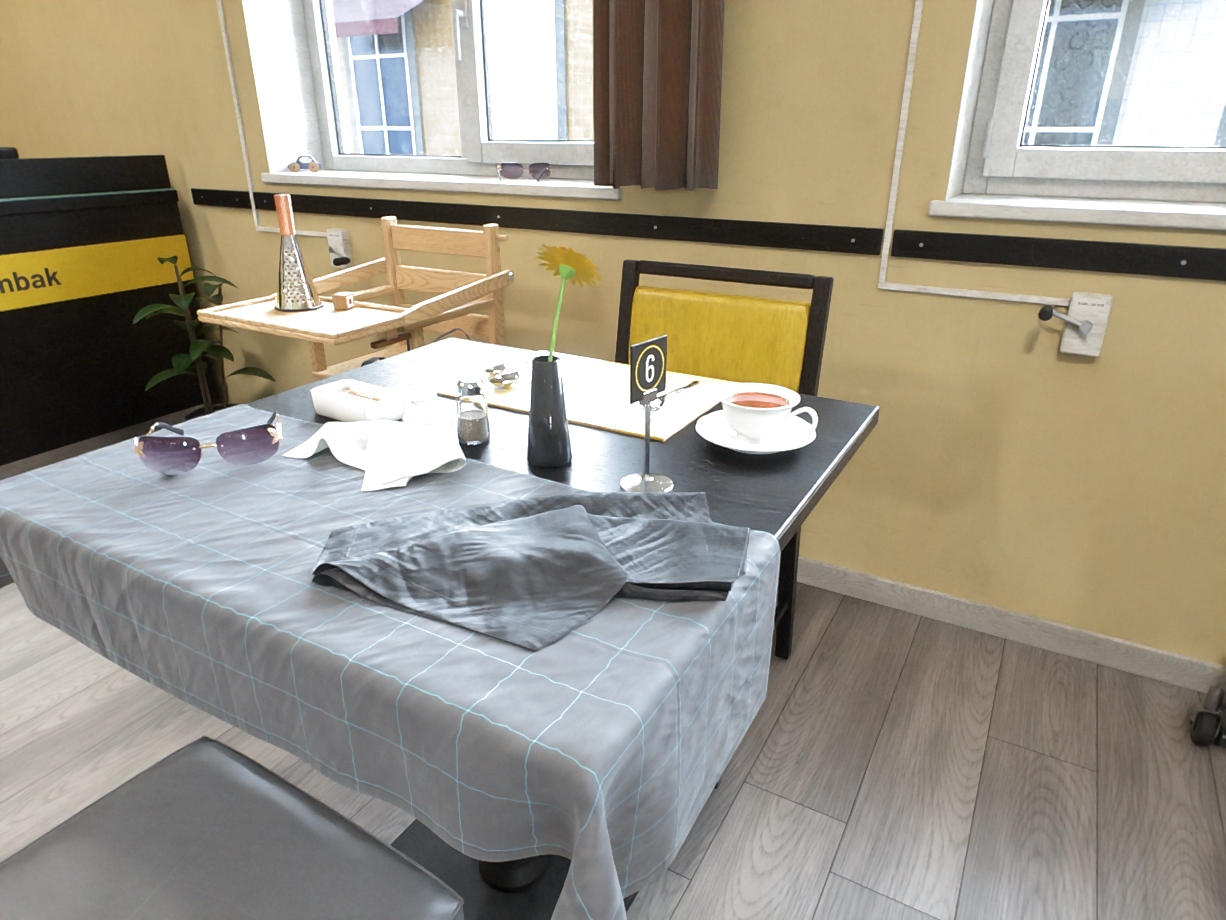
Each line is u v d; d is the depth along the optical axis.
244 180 2.643
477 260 2.267
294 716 0.628
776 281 1.502
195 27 2.513
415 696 0.545
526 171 2.344
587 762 0.485
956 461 1.782
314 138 2.688
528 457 0.919
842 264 1.759
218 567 0.703
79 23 2.792
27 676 1.719
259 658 0.624
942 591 1.905
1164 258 1.453
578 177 2.264
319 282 1.939
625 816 0.558
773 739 1.545
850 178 1.689
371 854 0.764
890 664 1.762
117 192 2.593
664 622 0.624
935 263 1.663
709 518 0.787
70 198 2.473
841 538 1.991
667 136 1.739
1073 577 1.741
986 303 1.640
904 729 1.571
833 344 1.831
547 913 1.182
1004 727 1.577
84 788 1.428
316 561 0.713
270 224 2.653
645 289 1.631
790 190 1.761
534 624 0.619
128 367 2.744
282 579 0.685
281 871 0.741
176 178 2.817
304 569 0.700
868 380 1.819
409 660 0.580
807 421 1.059
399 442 0.943
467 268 2.295
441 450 0.902
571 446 0.974
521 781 0.508
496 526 0.735
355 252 2.499
